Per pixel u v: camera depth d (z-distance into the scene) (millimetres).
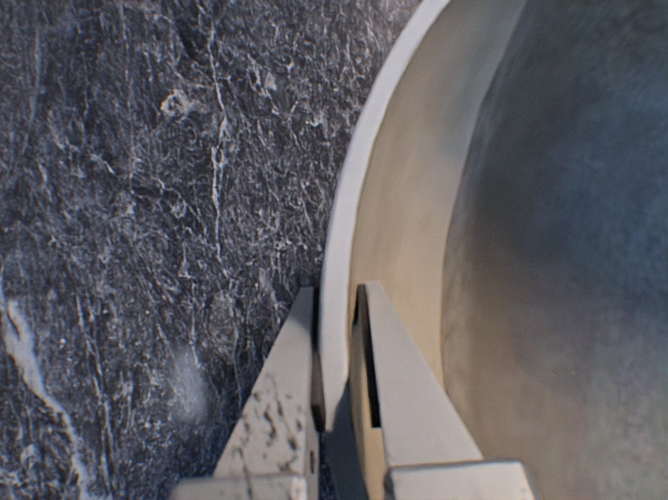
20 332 168
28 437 166
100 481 167
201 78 181
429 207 150
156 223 175
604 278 181
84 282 171
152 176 176
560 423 170
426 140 134
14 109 174
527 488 54
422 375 75
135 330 172
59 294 170
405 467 59
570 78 159
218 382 173
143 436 169
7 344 167
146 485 168
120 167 175
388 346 82
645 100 167
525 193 174
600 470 167
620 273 182
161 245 175
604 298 180
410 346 81
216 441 171
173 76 180
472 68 132
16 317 168
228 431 172
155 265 174
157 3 181
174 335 173
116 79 178
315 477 74
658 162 178
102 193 174
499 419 165
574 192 179
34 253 171
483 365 168
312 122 183
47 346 169
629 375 179
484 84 143
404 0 190
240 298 176
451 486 55
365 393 104
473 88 140
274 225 179
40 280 170
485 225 171
